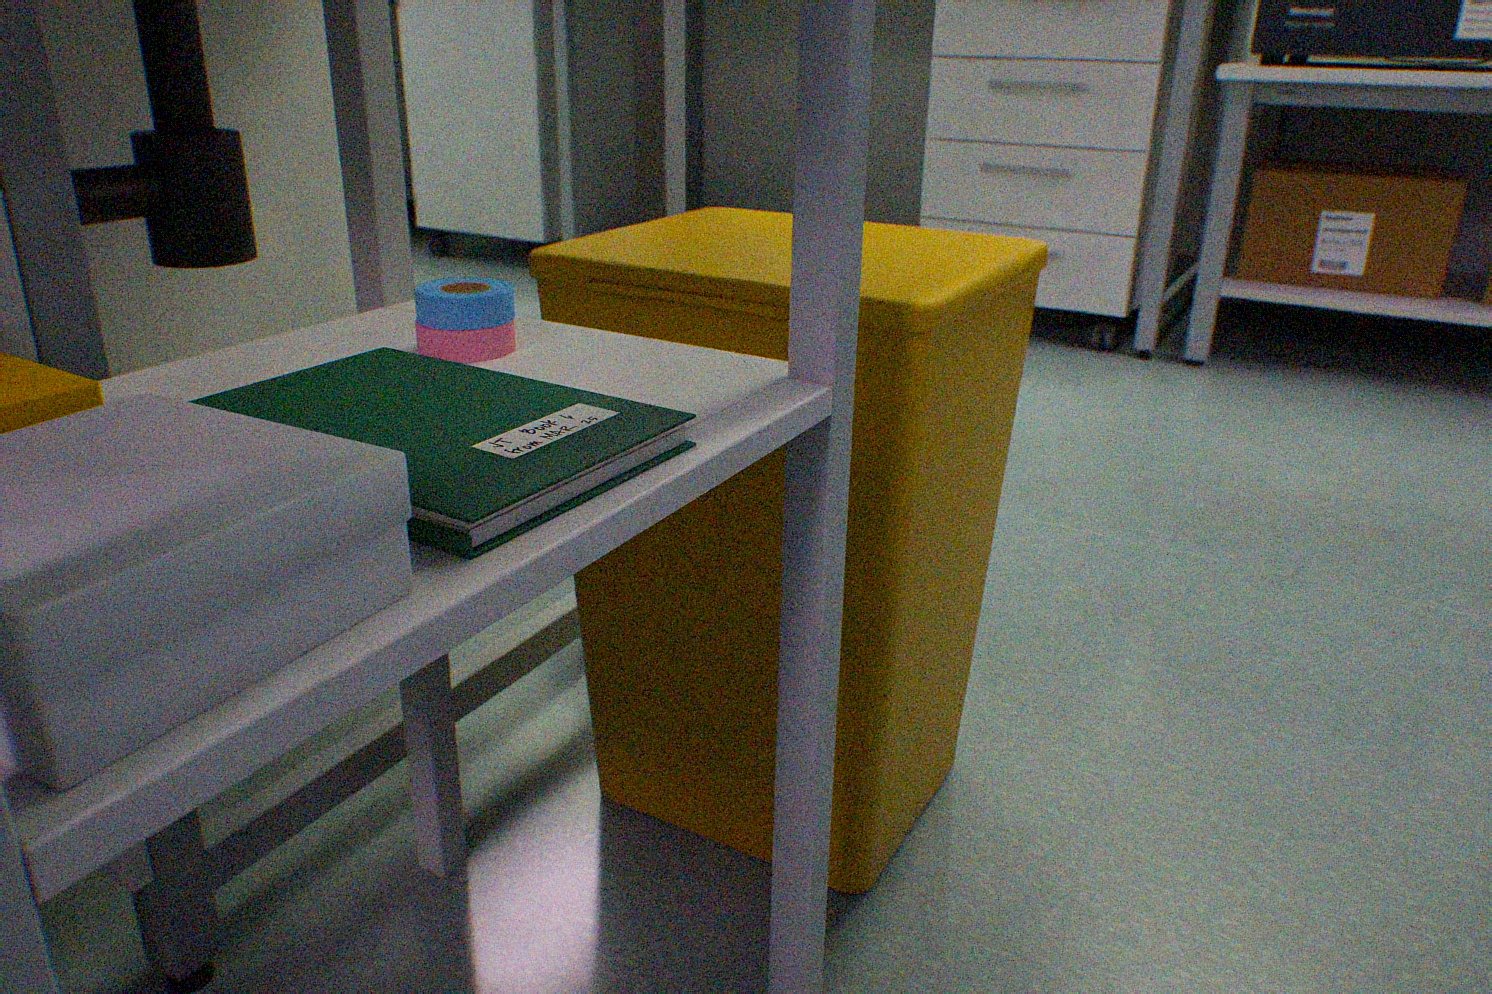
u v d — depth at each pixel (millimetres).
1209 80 2935
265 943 912
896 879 990
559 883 980
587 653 1023
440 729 938
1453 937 936
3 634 278
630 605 973
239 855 880
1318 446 2038
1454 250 2802
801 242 619
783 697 727
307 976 881
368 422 518
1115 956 912
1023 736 1193
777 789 755
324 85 1327
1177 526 1702
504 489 447
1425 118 2746
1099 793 1106
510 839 1032
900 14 3275
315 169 1340
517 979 881
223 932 922
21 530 320
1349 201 2403
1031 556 1598
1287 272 2501
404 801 1080
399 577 392
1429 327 2867
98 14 1090
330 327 739
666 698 992
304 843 1023
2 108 621
